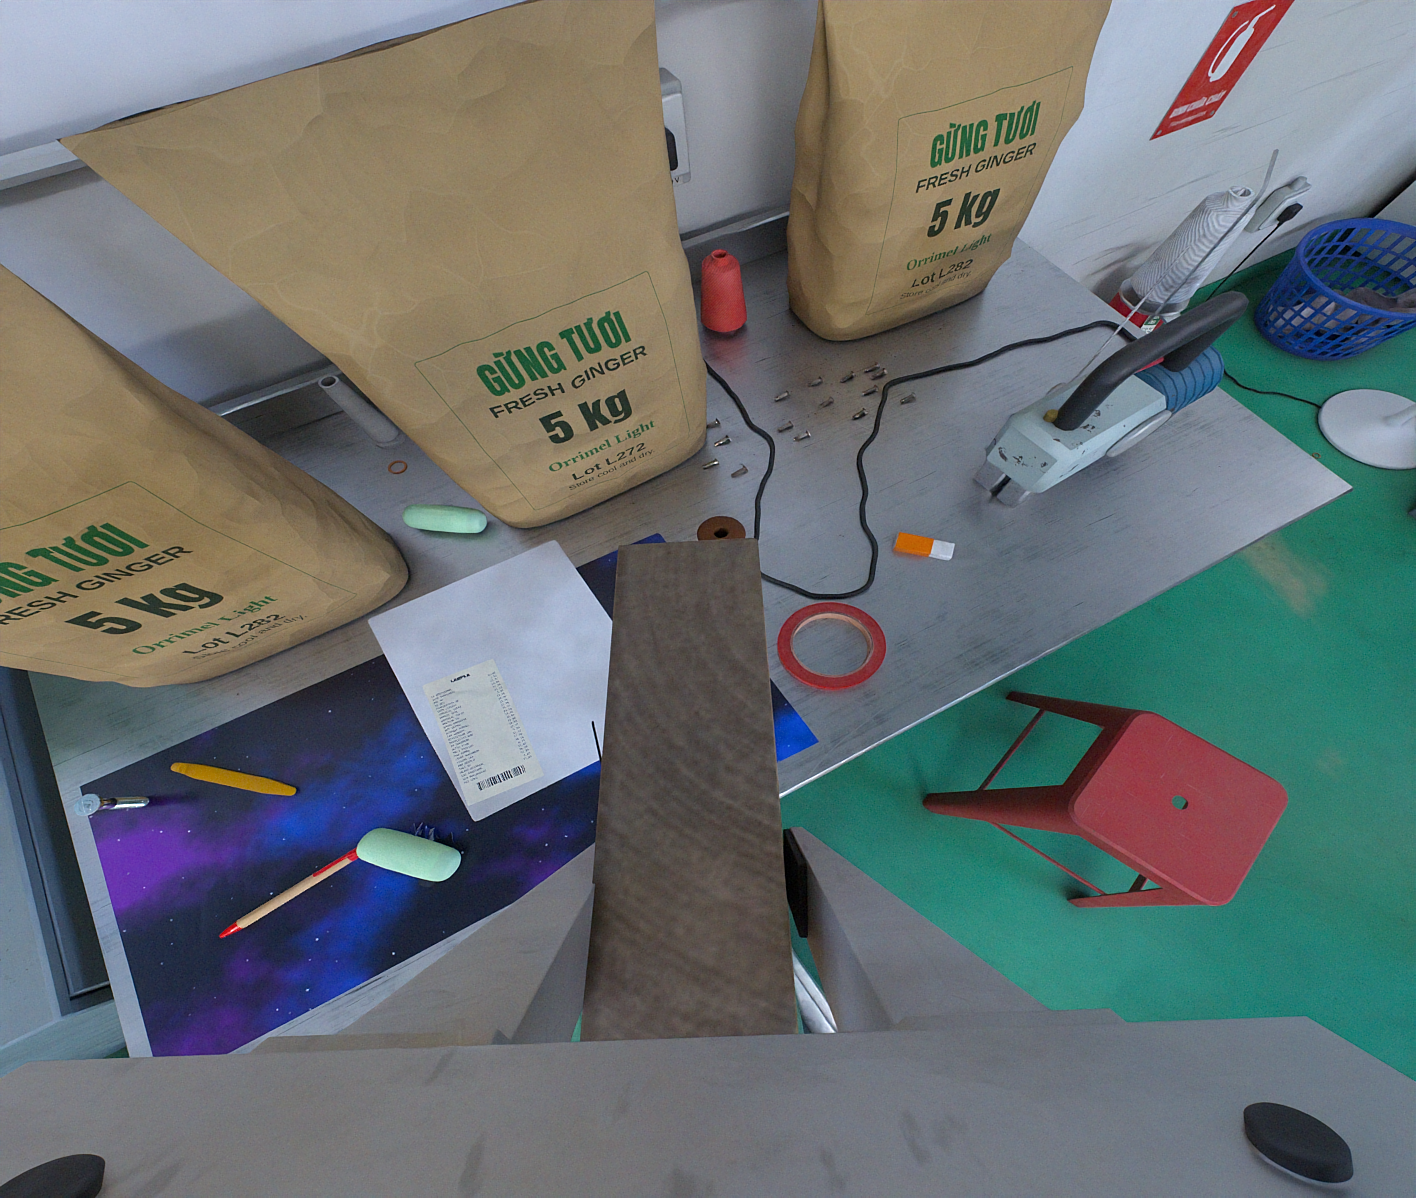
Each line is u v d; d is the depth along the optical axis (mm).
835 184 575
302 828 553
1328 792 1341
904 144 542
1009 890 1271
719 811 140
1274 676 1445
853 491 690
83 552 397
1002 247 723
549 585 646
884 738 581
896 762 1376
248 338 651
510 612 634
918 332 784
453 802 561
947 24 487
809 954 1229
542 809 558
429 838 545
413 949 515
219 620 510
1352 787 1344
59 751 584
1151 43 875
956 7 483
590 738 582
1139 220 1305
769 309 802
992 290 812
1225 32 921
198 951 516
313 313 379
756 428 720
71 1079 53
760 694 155
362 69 308
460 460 511
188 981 507
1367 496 1637
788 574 650
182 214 322
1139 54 883
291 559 500
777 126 718
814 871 141
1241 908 1253
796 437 714
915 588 642
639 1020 119
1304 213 1693
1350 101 1274
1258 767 1363
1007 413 731
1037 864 1290
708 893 131
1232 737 1390
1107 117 970
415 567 658
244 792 567
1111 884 1273
